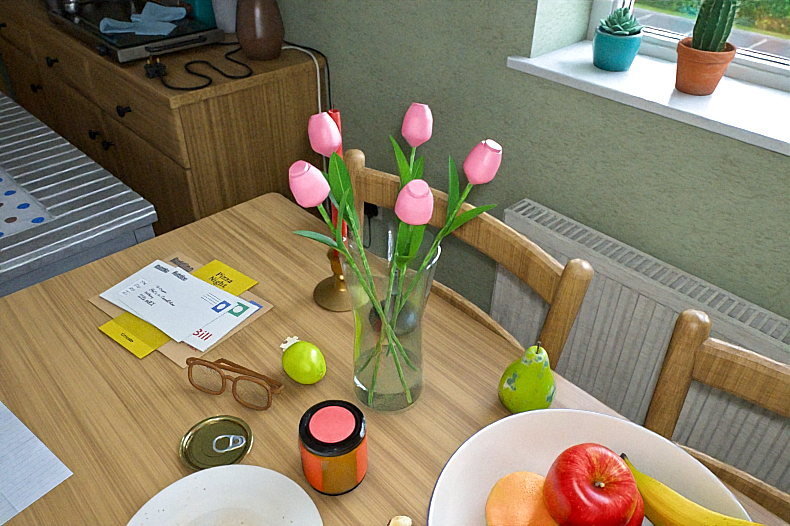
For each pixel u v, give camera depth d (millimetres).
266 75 1536
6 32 2256
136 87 1531
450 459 587
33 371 803
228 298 921
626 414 1225
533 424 640
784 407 688
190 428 726
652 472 619
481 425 741
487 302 1566
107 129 1828
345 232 870
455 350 844
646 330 1112
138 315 888
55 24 1794
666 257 1137
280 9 1717
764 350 957
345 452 619
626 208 1158
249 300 923
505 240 893
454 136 1415
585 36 1282
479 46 1259
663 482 612
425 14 1332
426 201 510
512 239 883
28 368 807
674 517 559
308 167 537
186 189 1553
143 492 662
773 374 678
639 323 1113
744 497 667
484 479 620
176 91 1422
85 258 1128
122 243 1169
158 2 1906
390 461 698
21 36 2124
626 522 507
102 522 634
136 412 750
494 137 1327
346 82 1630
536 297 1286
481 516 601
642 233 1154
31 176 1261
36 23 1914
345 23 1537
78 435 721
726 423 1061
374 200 1056
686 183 1051
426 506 653
